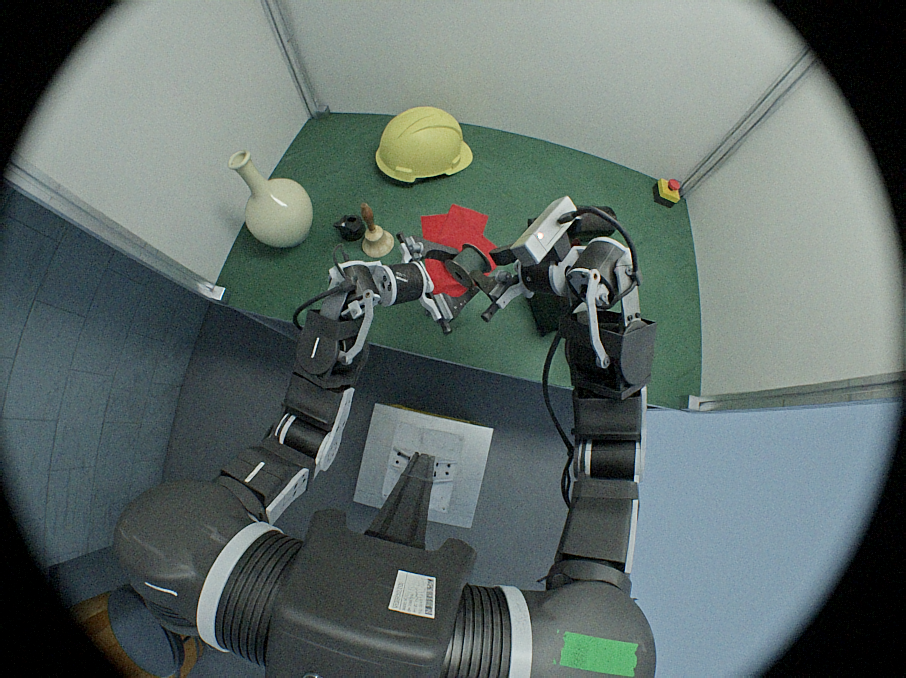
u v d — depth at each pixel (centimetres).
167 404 122.8
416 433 83.7
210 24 36.4
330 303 33.6
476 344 66.5
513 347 66.3
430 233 73.3
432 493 79.4
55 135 20.2
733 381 52.6
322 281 70.2
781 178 40.3
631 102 59.5
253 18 45.2
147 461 109.2
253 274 70.9
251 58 51.9
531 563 113.7
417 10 49.8
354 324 35.7
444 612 12.7
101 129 27.3
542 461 126.1
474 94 72.8
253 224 58.7
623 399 26.0
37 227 46.3
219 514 16.4
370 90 76.7
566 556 20.7
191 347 136.4
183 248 56.1
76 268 64.3
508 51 57.0
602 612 13.6
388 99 79.6
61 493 60.1
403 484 48.8
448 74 67.6
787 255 40.2
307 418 35.8
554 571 19.0
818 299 32.4
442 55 61.9
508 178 78.4
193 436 126.1
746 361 49.7
